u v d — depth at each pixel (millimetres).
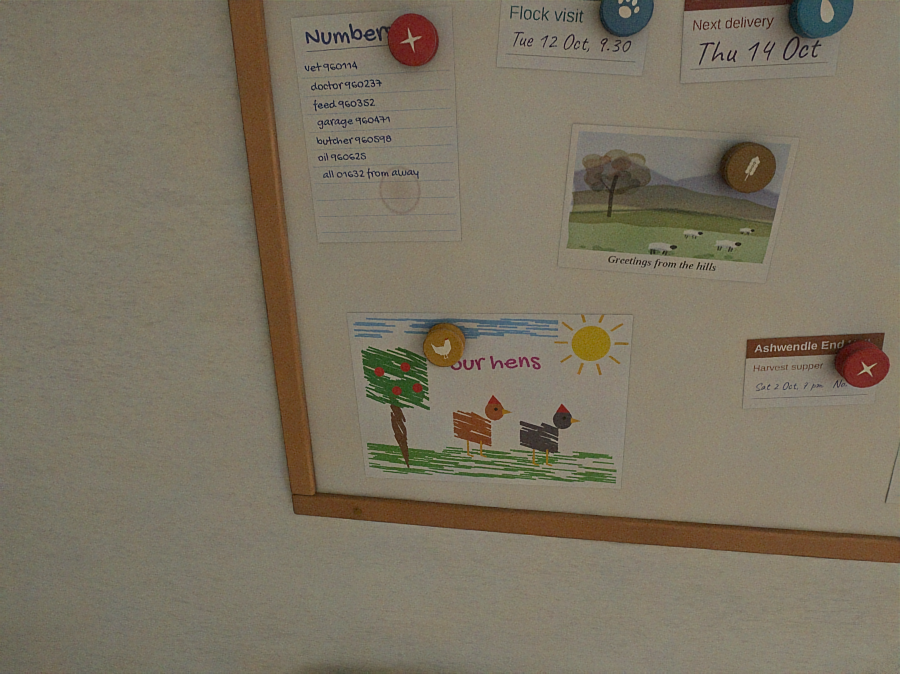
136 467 579
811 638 542
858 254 407
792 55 369
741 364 447
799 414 456
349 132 425
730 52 373
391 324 475
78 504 609
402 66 403
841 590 518
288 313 477
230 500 577
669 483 494
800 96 377
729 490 488
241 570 610
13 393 567
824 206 399
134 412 555
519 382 478
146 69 436
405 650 619
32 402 568
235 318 503
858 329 425
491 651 603
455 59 398
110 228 488
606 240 427
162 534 607
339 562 587
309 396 511
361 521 564
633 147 402
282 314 478
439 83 404
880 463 461
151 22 423
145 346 526
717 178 402
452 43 394
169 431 557
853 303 419
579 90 394
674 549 527
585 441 489
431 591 584
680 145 397
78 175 475
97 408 559
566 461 499
